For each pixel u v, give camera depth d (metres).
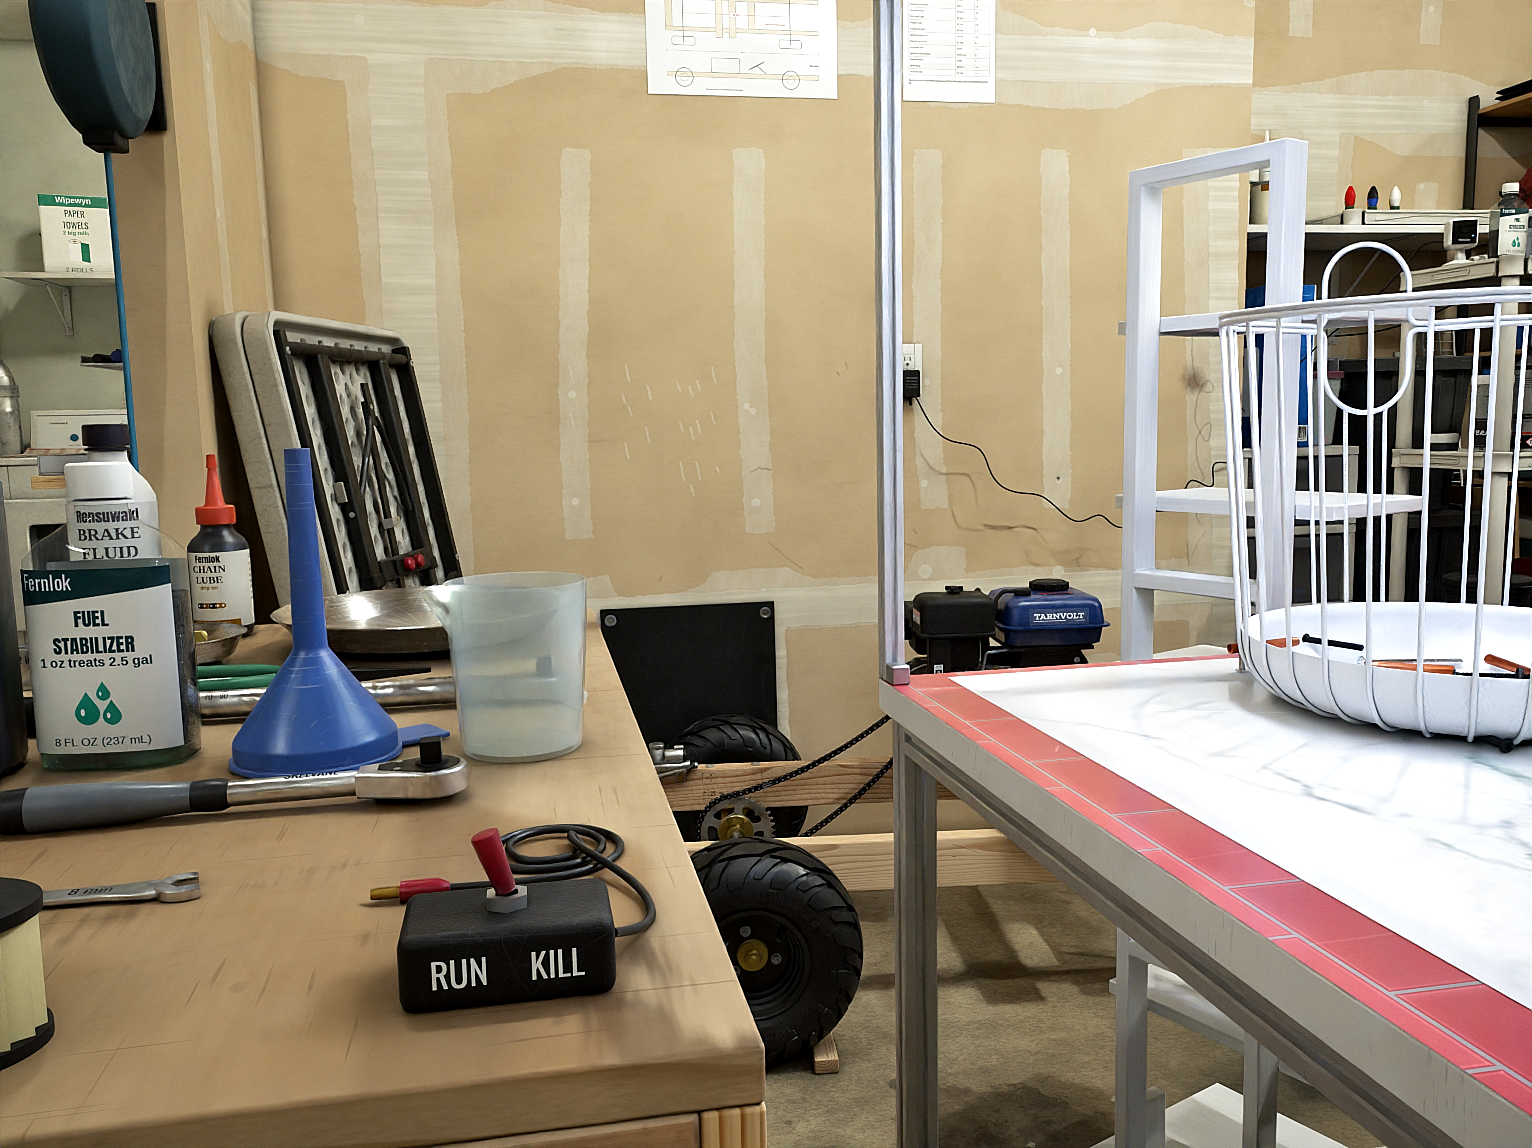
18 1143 0.317
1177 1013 1.614
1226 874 0.686
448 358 2.708
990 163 2.887
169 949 0.425
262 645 1.001
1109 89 2.920
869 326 2.879
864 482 2.922
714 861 1.958
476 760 0.650
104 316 4.887
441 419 2.721
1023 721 1.028
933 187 2.868
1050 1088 1.918
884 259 1.140
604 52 2.694
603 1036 0.359
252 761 0.624
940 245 2.888
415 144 2.643
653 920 0.433
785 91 2.776
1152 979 1.702
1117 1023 1.645
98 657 0.636
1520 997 0.540
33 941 0.363
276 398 2.045
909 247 2.874
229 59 2.310
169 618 0.644
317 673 0.640
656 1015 0.370
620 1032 0.361
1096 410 3.011
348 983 0.396
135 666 0.639
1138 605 1.566
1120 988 1.635
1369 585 0.921
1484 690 0.893
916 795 1.194
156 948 0.427
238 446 2.220
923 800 1.191
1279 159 1.349
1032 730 0.999
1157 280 1.529
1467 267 2.677
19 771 0.650
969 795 1.013
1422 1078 0.506
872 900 2.661
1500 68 3.600
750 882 1.926
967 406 2.948
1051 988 2.245
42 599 0.631
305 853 0.516
